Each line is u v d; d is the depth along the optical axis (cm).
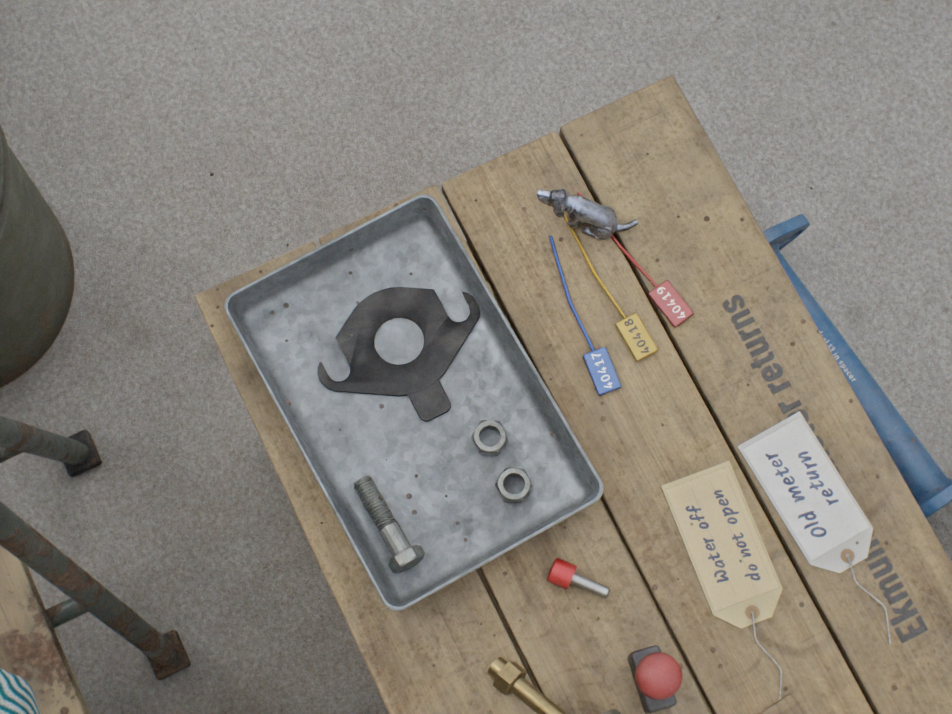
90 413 164.5
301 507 115.6
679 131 123.2
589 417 117.4
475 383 117.7
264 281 116.7
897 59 174.9
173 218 170.0
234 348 118.7
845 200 170.6
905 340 166.6
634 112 123.6
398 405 117.3
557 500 115.5
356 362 117.7
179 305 167.5
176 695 157.2
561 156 122.7
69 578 125.9
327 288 119.6
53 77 174.2
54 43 175.2
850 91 173.9
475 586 114.2
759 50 175.1
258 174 171.3
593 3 176.5
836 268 168.7
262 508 162.0
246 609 159.3
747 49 175.1
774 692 112.3
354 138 172.4
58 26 175.7
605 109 123.7
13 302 150.7
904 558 114.8
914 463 156.2
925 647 113.1
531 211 121.5
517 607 113.8
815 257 169.0
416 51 175.0
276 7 176.4
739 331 119.1
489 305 117.0
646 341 118.4
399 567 112.0
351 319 118.6
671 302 119.2
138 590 159.8
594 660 112.9
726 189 122.0
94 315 167.2
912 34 175.6
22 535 115.2
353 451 116.4
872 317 167.3
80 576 127.8
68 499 162.2
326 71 174.4
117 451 163.5
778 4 176.5
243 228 169.7
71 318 167.1
